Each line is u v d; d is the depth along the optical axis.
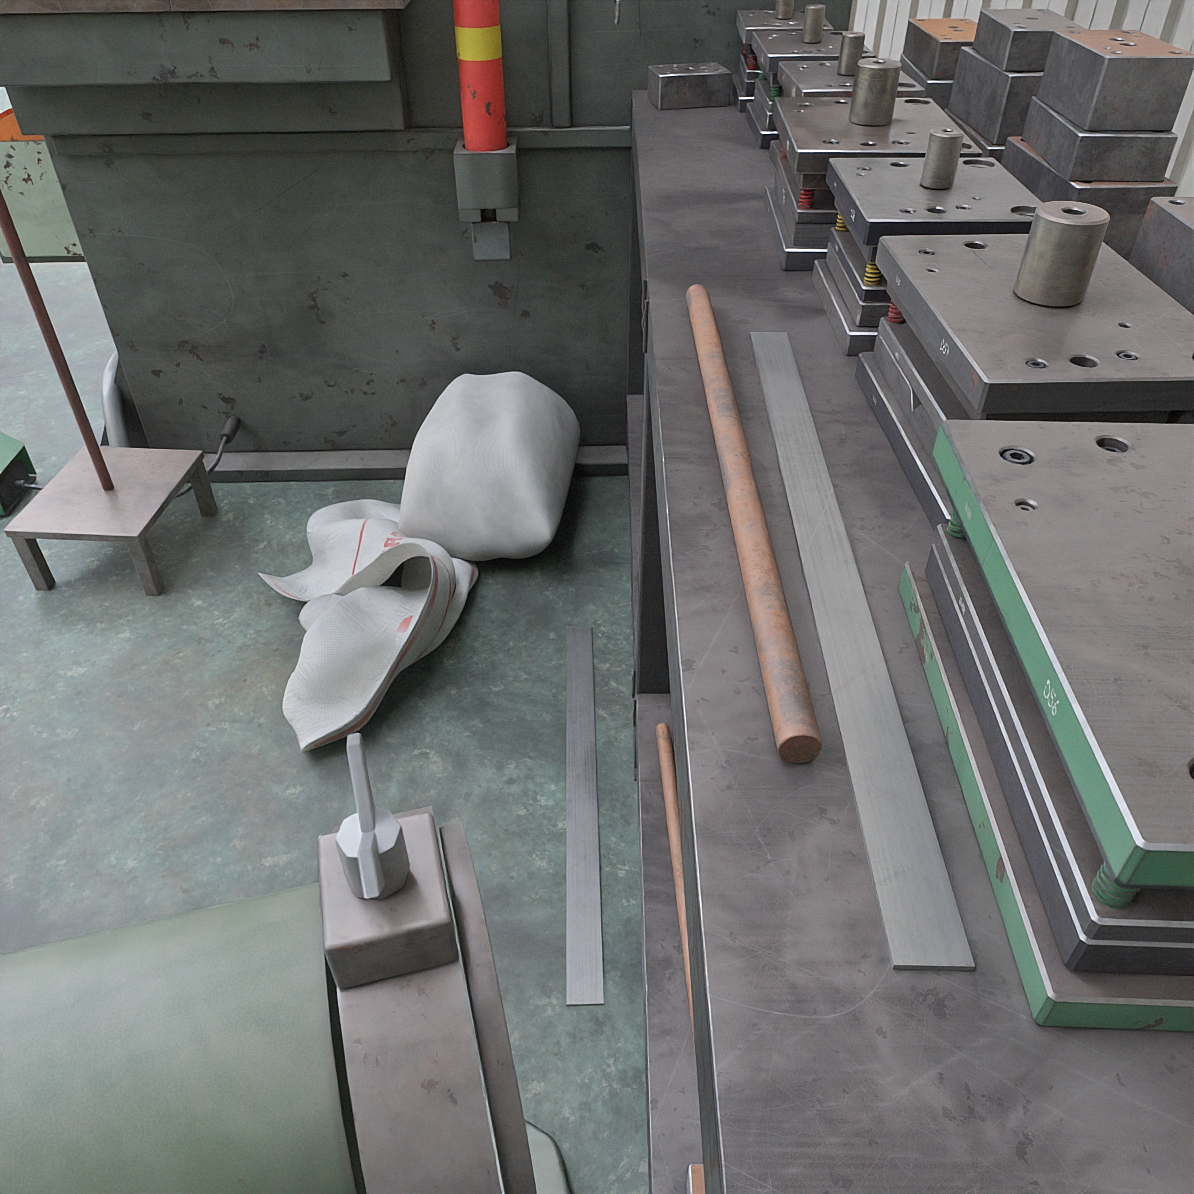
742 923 0.374
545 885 1.151
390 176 1.552
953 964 0.357
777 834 0.406
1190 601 0.358
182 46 1.315
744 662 0.488
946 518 0.554
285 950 0.300
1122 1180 0.303
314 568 1.611
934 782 0.427
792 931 0.371
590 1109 0.953
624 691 1.403
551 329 1.724
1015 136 1.059
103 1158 0.263
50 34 1.302
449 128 1.503
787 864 0.395
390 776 1.282
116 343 1.721
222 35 1.307
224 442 1.763
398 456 1.858
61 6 1.273
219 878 1.161
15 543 1.530
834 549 0.557
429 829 0.287
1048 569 0.373
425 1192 0.261
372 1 1.278
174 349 1.731
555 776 1.281
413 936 0.263
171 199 1.566
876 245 0.702
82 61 1.323
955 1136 0.314
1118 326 0.547
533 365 1.768
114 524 1.520
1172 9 1.819
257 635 1.503
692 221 1.008
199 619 1.533
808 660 0.489
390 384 1.785
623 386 1.799
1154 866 0.279
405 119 1.452
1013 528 0.395
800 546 0.559
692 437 0.662
